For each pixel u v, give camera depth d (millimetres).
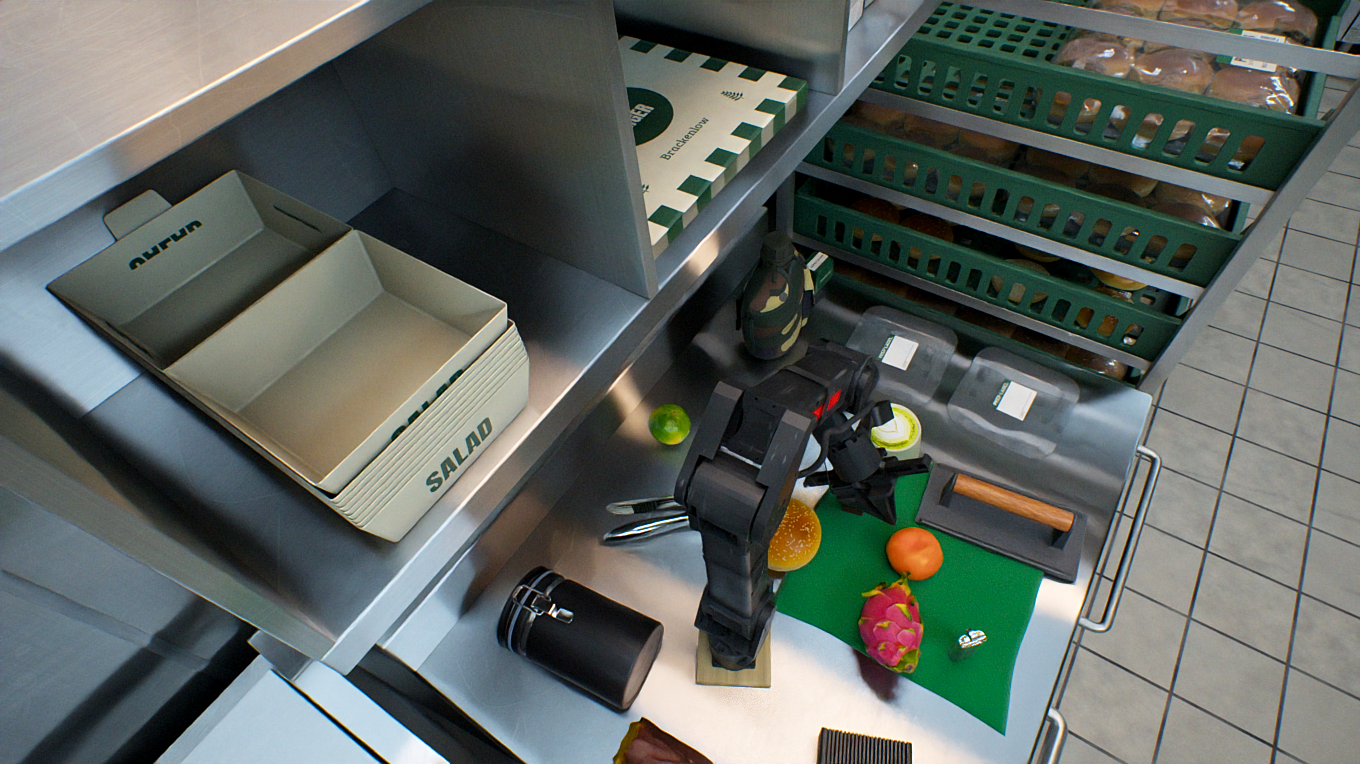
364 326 448
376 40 472
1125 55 993
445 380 373
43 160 196
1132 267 1004
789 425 559
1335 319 2247
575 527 1006
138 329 462
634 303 508
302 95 518
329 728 627
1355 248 2427
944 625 881
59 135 204
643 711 848
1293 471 1939
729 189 580
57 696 552
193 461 451
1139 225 962
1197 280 971
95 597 545
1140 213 949
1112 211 970
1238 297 2333
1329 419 2029
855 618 895
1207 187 874
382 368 425
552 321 503
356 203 593
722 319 1230
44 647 528
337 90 539
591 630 805
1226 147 838
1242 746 1550
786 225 1308
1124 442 1021
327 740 622
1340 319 2245
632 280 503
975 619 882
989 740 800
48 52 238
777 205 1285
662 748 773
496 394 413
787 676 860
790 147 610
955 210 1106
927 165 1084
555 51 382
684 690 859
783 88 634
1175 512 1892
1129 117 874
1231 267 903
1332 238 2463
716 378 1151
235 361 405
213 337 392
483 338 385
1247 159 880
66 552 513
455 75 449
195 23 244
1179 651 1679
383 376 421
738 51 678
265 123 504
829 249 1322
